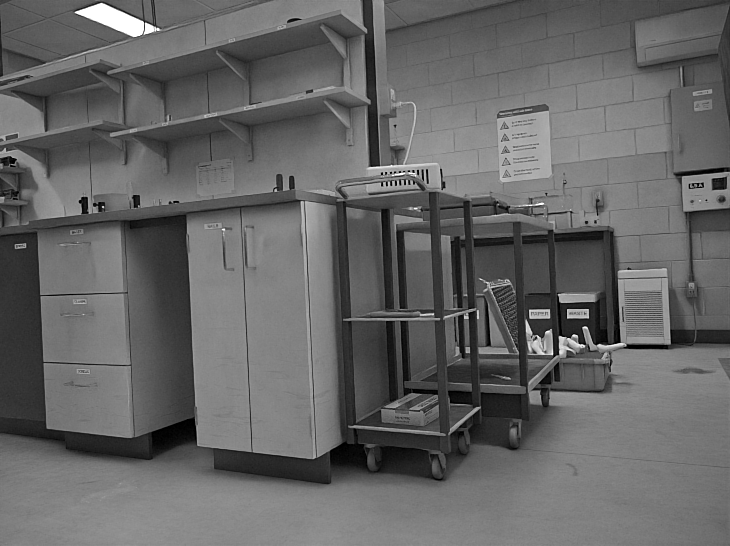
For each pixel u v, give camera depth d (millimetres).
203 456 2185
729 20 519
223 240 1845
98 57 2930
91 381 2178
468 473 1879
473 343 2063
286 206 1790
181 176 2713
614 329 4336
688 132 4259
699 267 4357
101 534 1553
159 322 2238
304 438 1780
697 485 1695
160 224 2066
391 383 2203
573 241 4703
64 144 2997
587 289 4665
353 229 2058
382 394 2213
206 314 1934
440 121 5199
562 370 3000
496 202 2208
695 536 1391
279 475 1918
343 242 1889
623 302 4263
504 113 4953
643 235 4515
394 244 2361
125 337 2098
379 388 2192
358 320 1871
